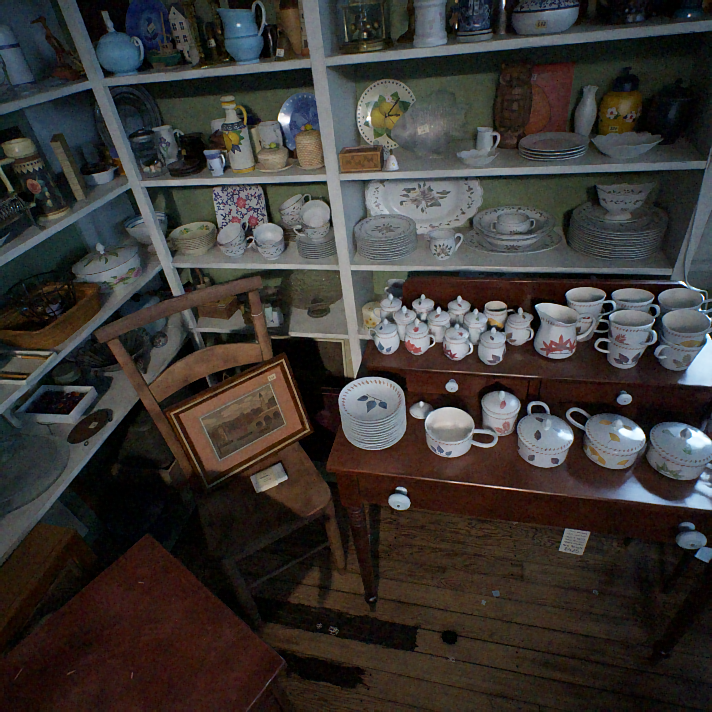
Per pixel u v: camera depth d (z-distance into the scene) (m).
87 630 0.822
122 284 1.530
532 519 0.997
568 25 1.051
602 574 1.508
